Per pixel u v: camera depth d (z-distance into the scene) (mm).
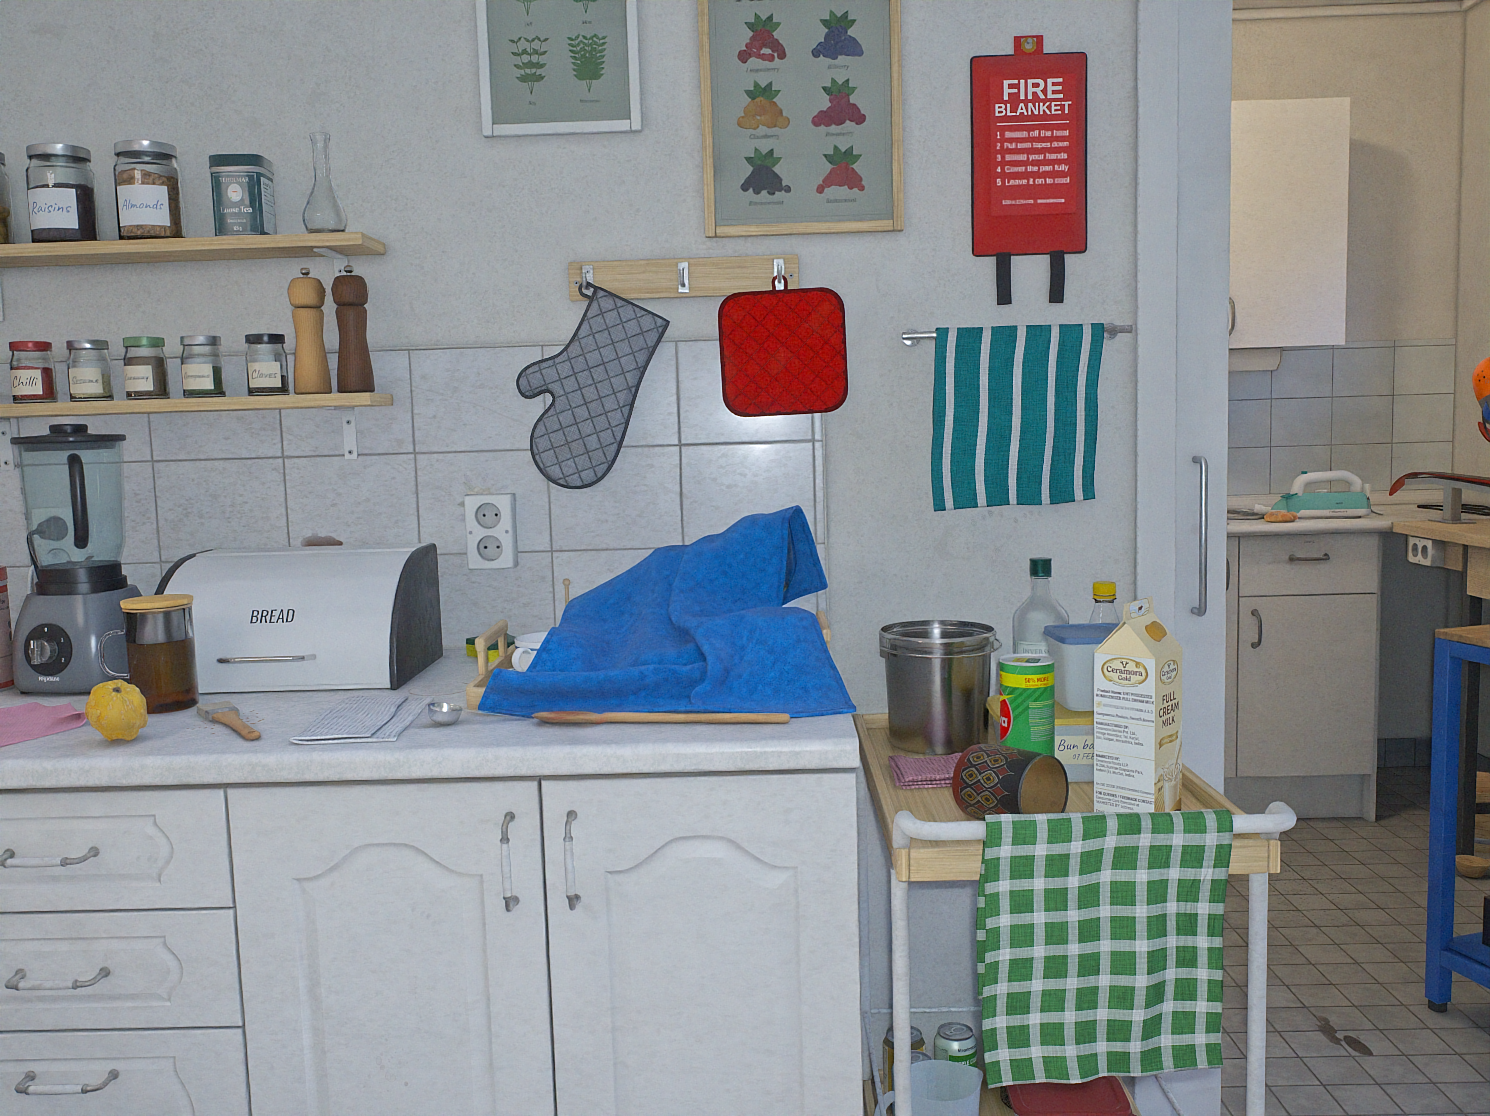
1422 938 2877
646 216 1885
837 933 1377
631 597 1677
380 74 1870
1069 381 1840
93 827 1381
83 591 1695
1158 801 1374
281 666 1655
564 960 1386
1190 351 1929
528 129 1859
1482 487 3279
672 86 1864
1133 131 1857
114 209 1900
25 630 1684
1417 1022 2489
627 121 1855
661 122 1870
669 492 1921
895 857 1338
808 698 1469
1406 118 4006
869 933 1998
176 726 1482
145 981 1399
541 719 1424
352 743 1374
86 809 1379
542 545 1934
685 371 1901
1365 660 3613
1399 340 4079
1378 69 3991
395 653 1650
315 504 1934
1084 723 1588
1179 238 1911
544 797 1367
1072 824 1247
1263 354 3806
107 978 1399
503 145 1878
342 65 1870
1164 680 1370
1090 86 1852
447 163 1882
